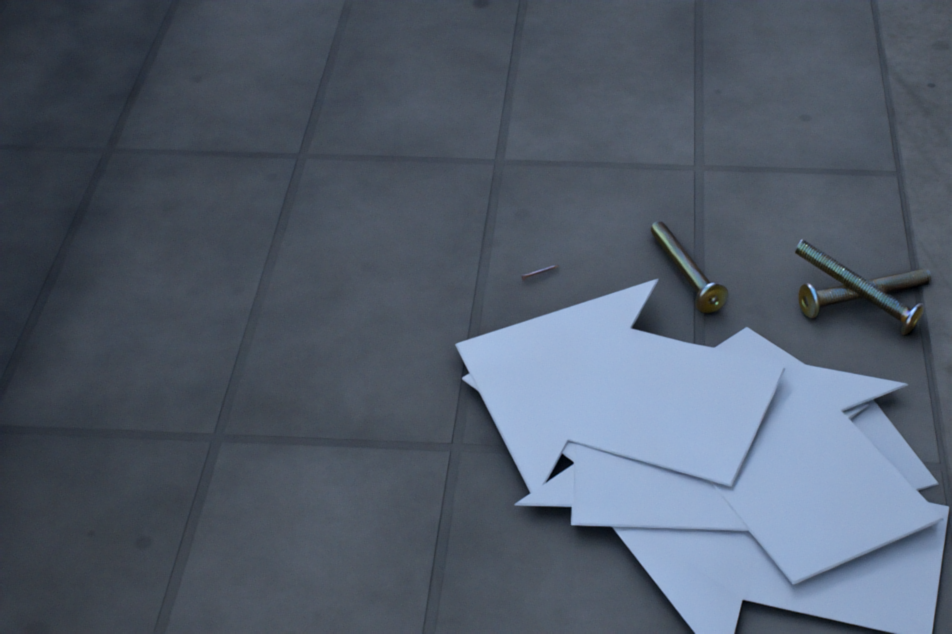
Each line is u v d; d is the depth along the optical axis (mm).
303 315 759
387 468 687
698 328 748
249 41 935
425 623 627
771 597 628
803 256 757
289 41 934
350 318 757
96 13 960
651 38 930
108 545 658
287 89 898
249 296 770
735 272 777
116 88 901
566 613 629
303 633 624
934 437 695
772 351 730
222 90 898
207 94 895
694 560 642
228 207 821
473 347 729
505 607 632
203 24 949
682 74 903
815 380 712
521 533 659
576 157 847
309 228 807
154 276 782
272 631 625
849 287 750
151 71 913
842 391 706
